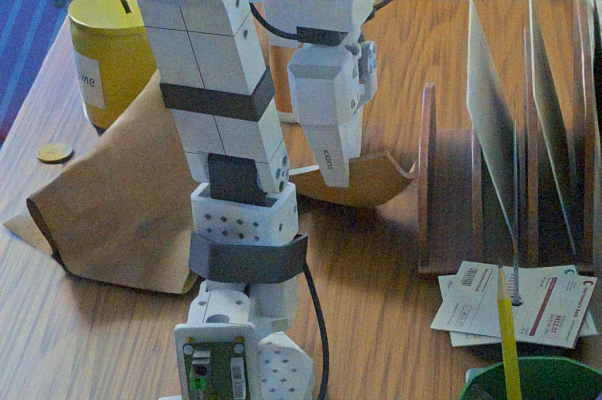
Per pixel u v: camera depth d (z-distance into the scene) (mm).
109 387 1053
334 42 1084
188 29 923
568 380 879
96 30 1291
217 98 953
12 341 1102
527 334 1036
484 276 1093
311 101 1085
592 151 1079
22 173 1289
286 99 1319
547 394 886
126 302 1132
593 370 865
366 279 1137
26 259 1185
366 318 1098
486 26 1454
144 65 1304
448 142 1270
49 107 1378
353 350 1070
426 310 1102
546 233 1155
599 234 1165
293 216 1019
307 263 1158
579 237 1148
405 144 1289
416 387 1033
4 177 1285
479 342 1035
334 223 1199
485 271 1097
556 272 1094
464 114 1323
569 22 1450
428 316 1096
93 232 1176
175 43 935
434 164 1232
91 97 1327
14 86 3265
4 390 1058
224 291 996
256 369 966
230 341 958
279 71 1309
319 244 1177
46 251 1191
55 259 1183
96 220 1176
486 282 1087
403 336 1079
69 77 1422
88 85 1323
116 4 1323
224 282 998
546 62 1217
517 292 1061
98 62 1305
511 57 1401
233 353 953
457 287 1084
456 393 1026
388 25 1468
